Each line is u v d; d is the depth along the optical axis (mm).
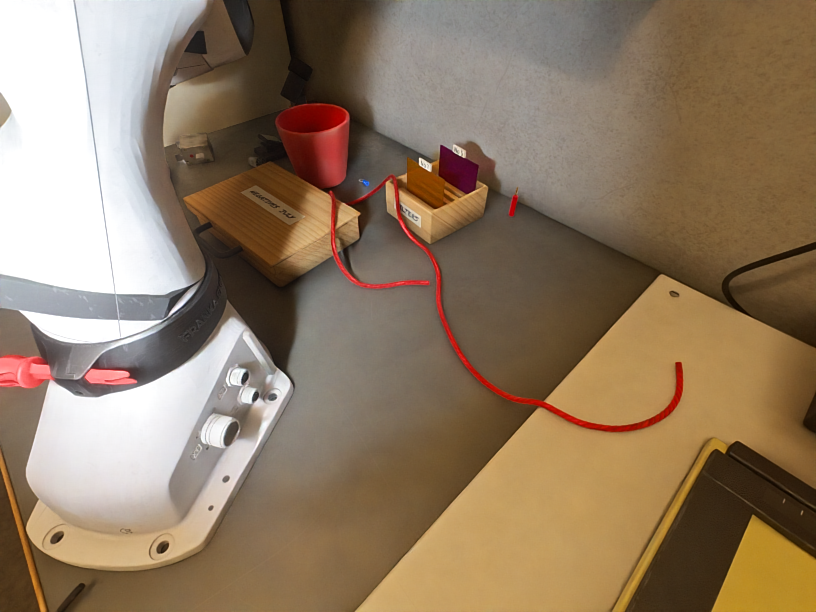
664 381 375
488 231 568
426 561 277
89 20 166
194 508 313
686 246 479
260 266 492
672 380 376
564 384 372
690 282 497
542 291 488
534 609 260
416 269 514
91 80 177
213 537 309
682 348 401
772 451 331
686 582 249
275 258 459
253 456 345
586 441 335
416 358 421
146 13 180
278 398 380
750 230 425
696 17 372
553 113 512
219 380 315
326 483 336
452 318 458
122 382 259
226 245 544
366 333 443
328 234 497
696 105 404
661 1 384
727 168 412
